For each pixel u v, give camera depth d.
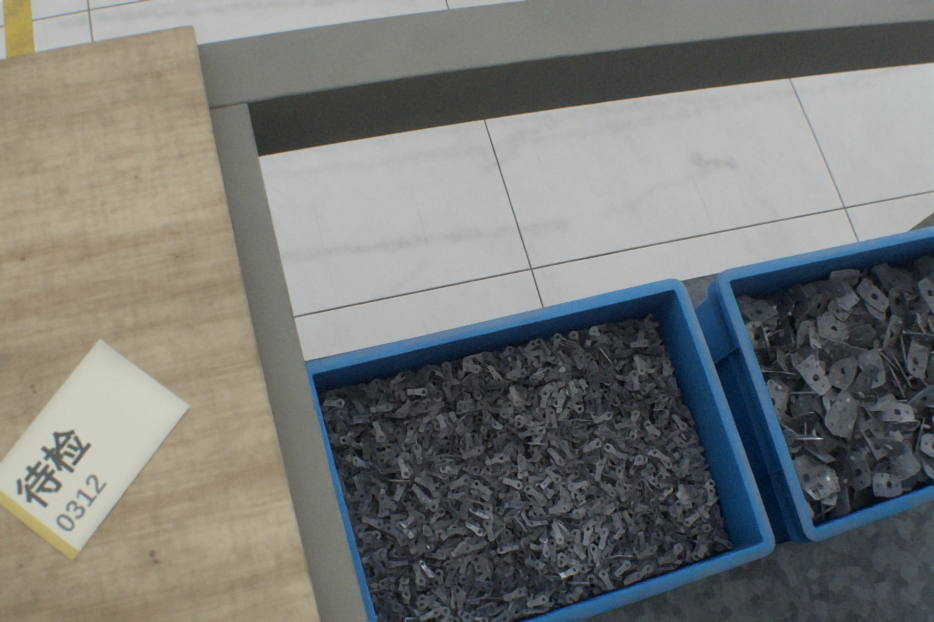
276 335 0.429
